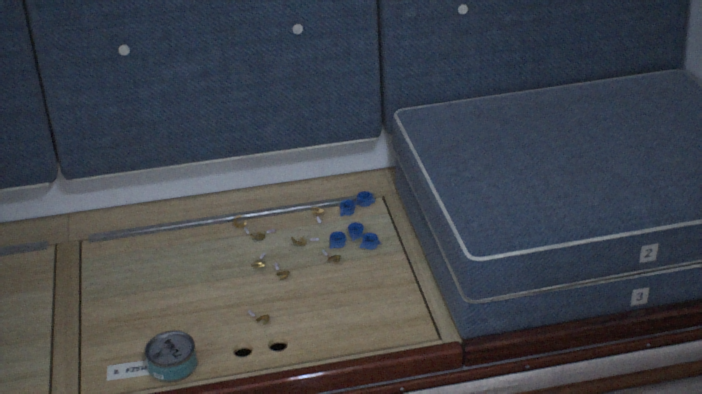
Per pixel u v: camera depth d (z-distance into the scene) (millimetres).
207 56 1961
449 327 1826
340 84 2043
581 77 2146
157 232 2078
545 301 1763
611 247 1717
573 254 1706
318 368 1718
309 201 2150
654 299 1817
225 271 1972
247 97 2016
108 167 2024
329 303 1888
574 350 1808
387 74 2061
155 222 2106
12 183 2000
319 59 2010
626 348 1820
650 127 1971
